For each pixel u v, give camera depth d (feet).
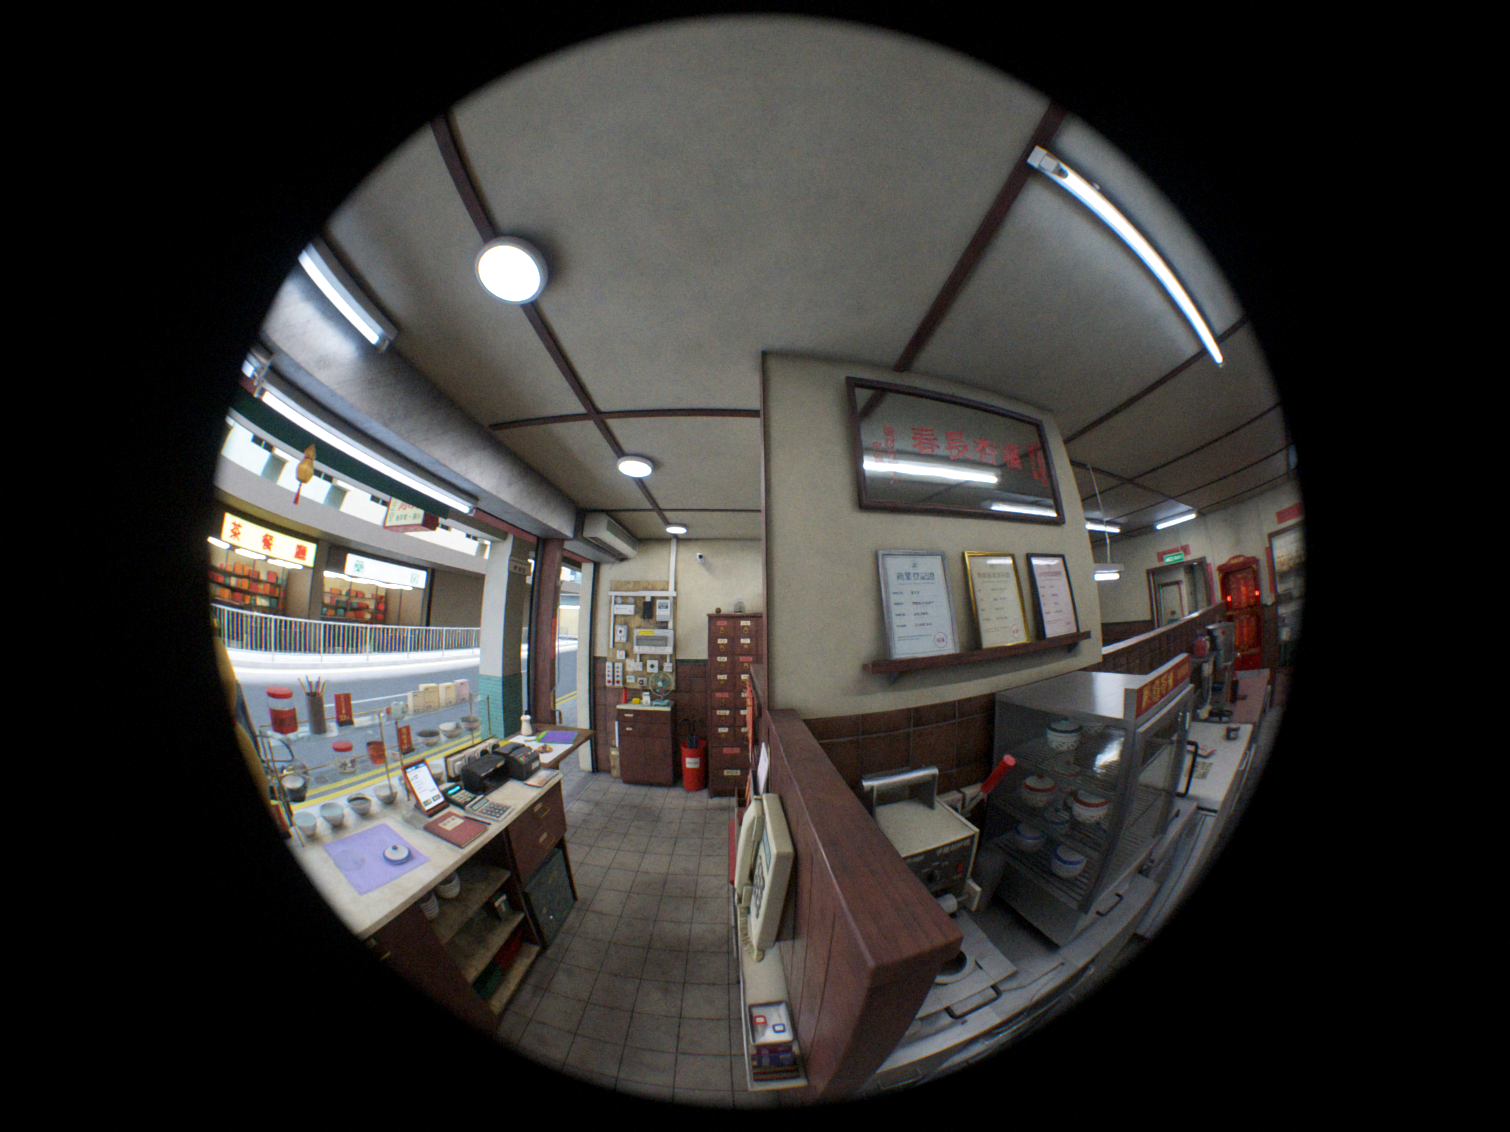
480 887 1.847
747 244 1.798
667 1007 1.649
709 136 0.940
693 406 3.878
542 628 6.501
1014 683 2.504
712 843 5.824
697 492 6.772
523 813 2.929
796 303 2.369
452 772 2.768
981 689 2.470
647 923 3.280
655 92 0.561
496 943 1.447
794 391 2.922
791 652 2.420
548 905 2.682
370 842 1.025
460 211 0.909
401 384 2.078
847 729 2.326
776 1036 0.546
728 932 3.265
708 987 2.108
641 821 6.458
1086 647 2.654
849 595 2.549
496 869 2.265
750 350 2.958
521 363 2.713
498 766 3.266
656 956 2.593
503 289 1.696
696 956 2.699
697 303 2.349
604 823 6.119
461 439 3.294
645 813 6.847
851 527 2.671
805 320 2.559
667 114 0.741
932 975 0.305
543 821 3.298
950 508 2.713
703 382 3.432
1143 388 2.208
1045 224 1.069
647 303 2.292
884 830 1.681
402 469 2.667
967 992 0.544
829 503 2.699
